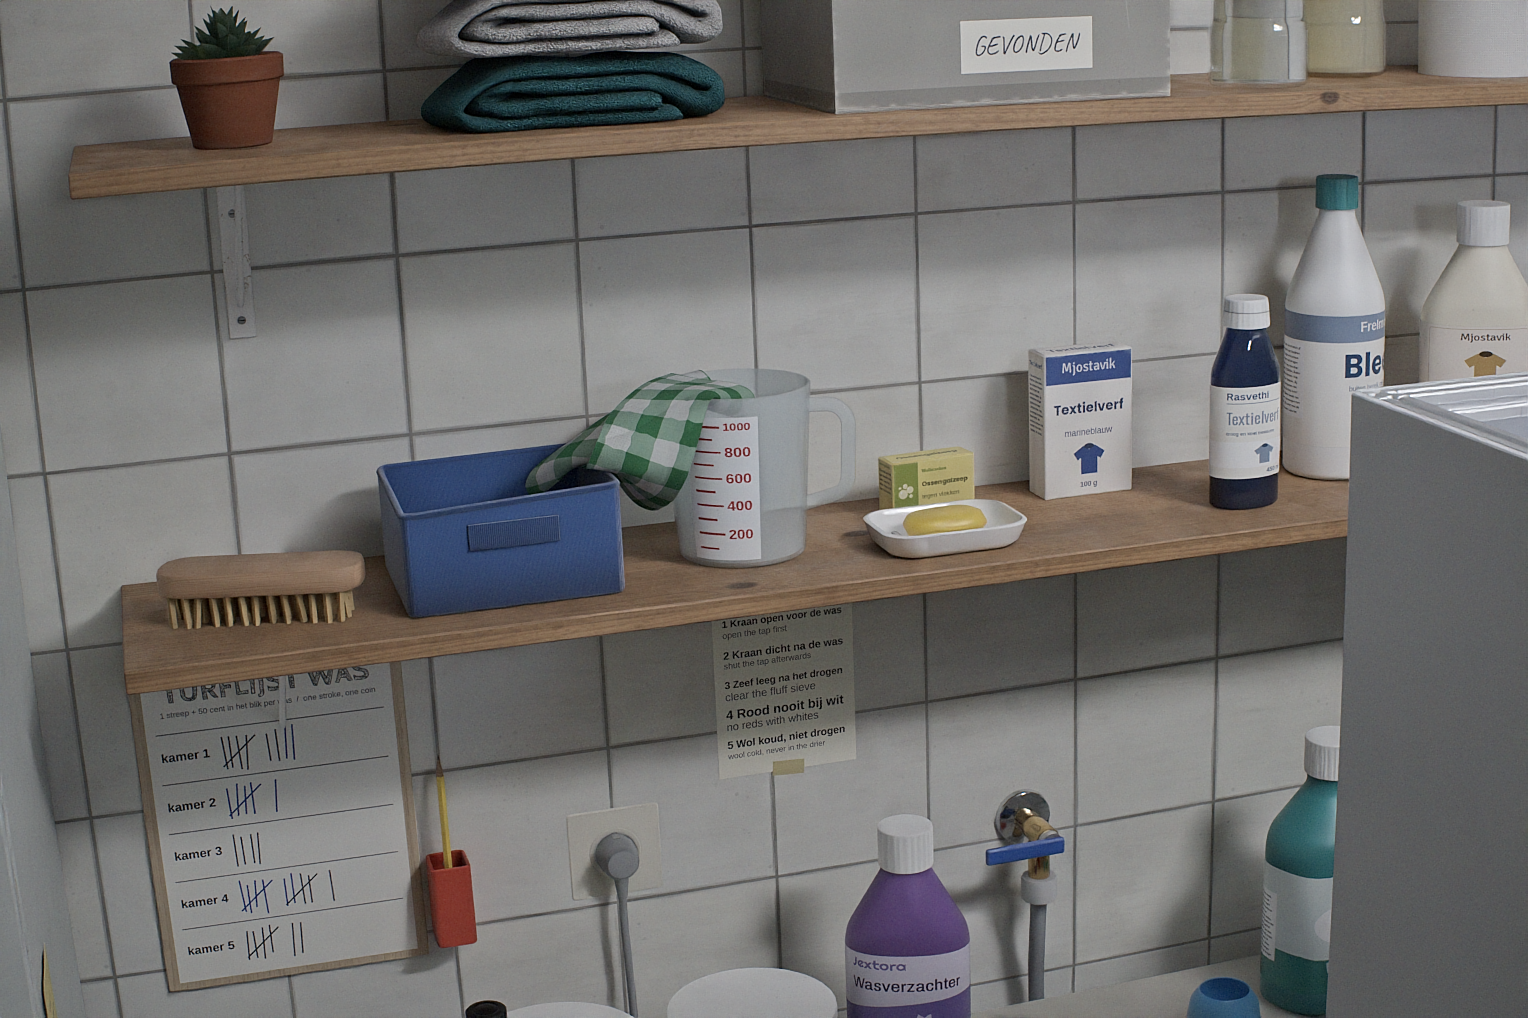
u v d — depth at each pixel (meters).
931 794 2.035
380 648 1.600
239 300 1.718
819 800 2.000
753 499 1.727
